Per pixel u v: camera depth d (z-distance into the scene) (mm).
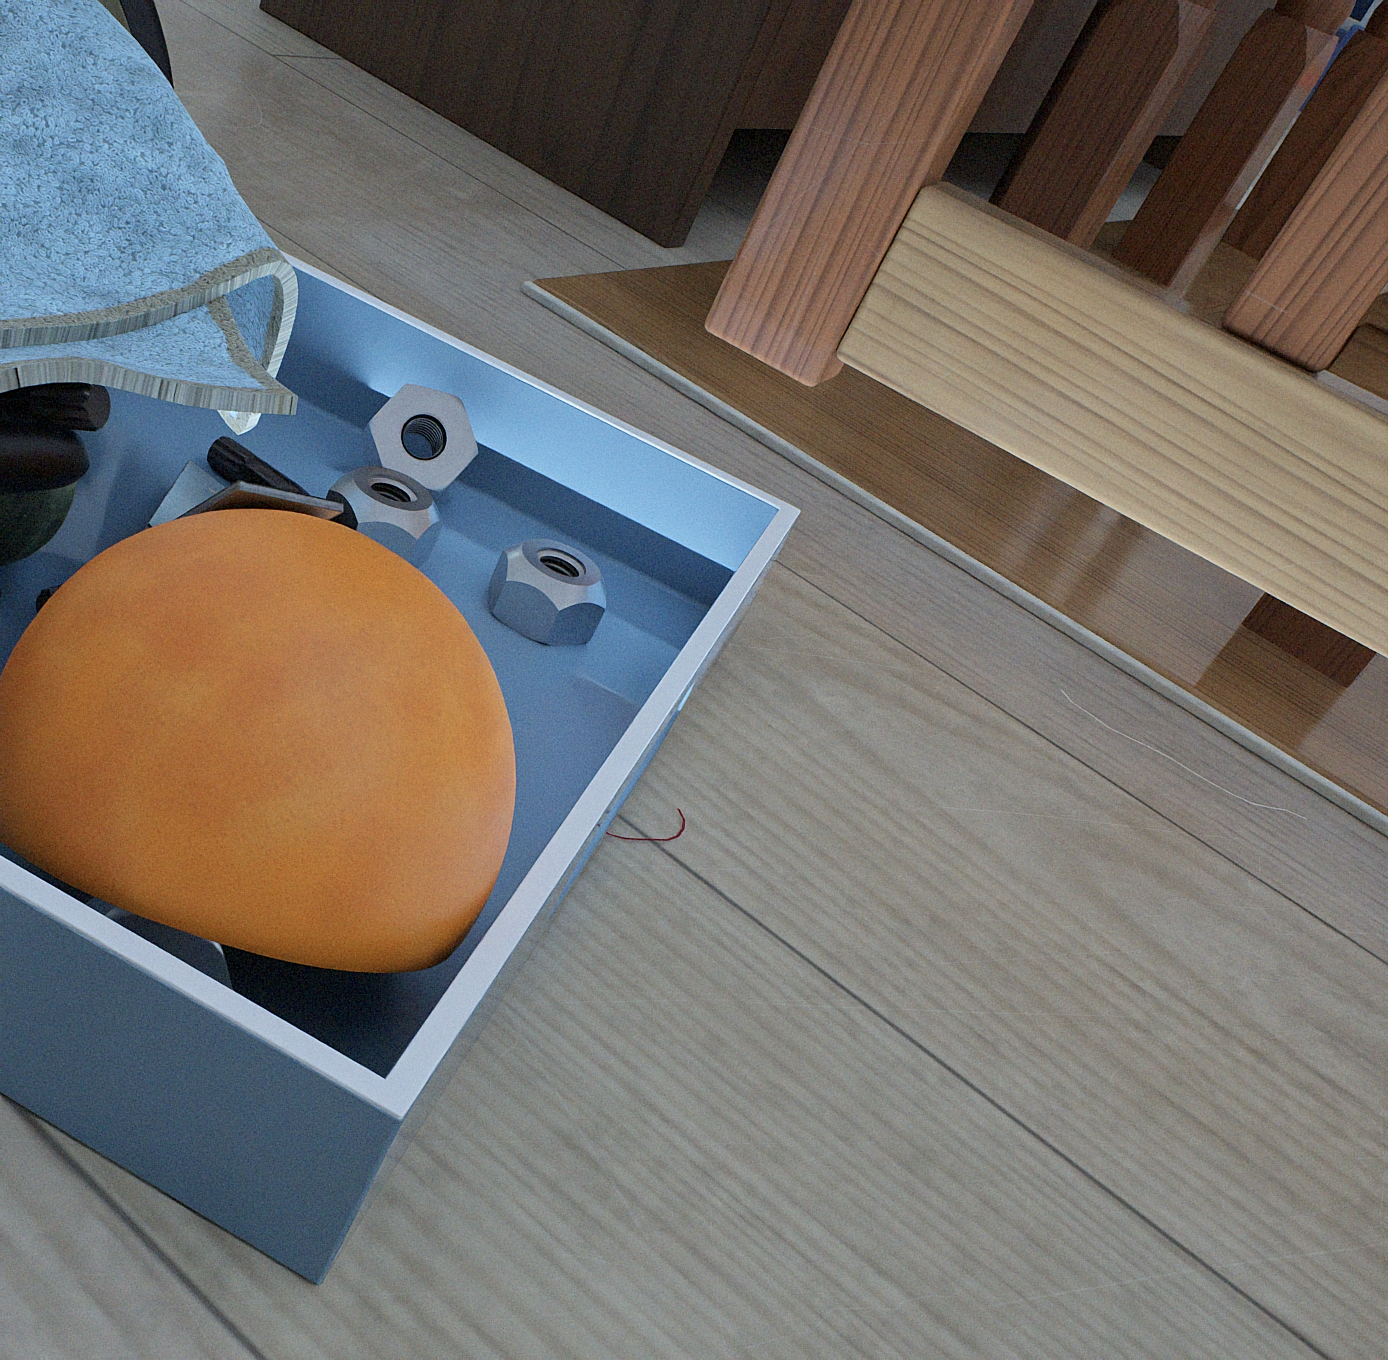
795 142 521
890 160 508
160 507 382
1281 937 482
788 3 770
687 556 509
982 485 687
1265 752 576
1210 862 504
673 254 827
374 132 823
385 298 649
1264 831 533
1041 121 1034
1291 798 560
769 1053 365
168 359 351
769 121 826
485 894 299
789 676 510
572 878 372
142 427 488
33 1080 282
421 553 473
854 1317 313
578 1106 333
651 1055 352
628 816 420
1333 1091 427
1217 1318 345
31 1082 283
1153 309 486
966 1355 314
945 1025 395
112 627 272
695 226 881
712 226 893
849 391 727
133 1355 258
